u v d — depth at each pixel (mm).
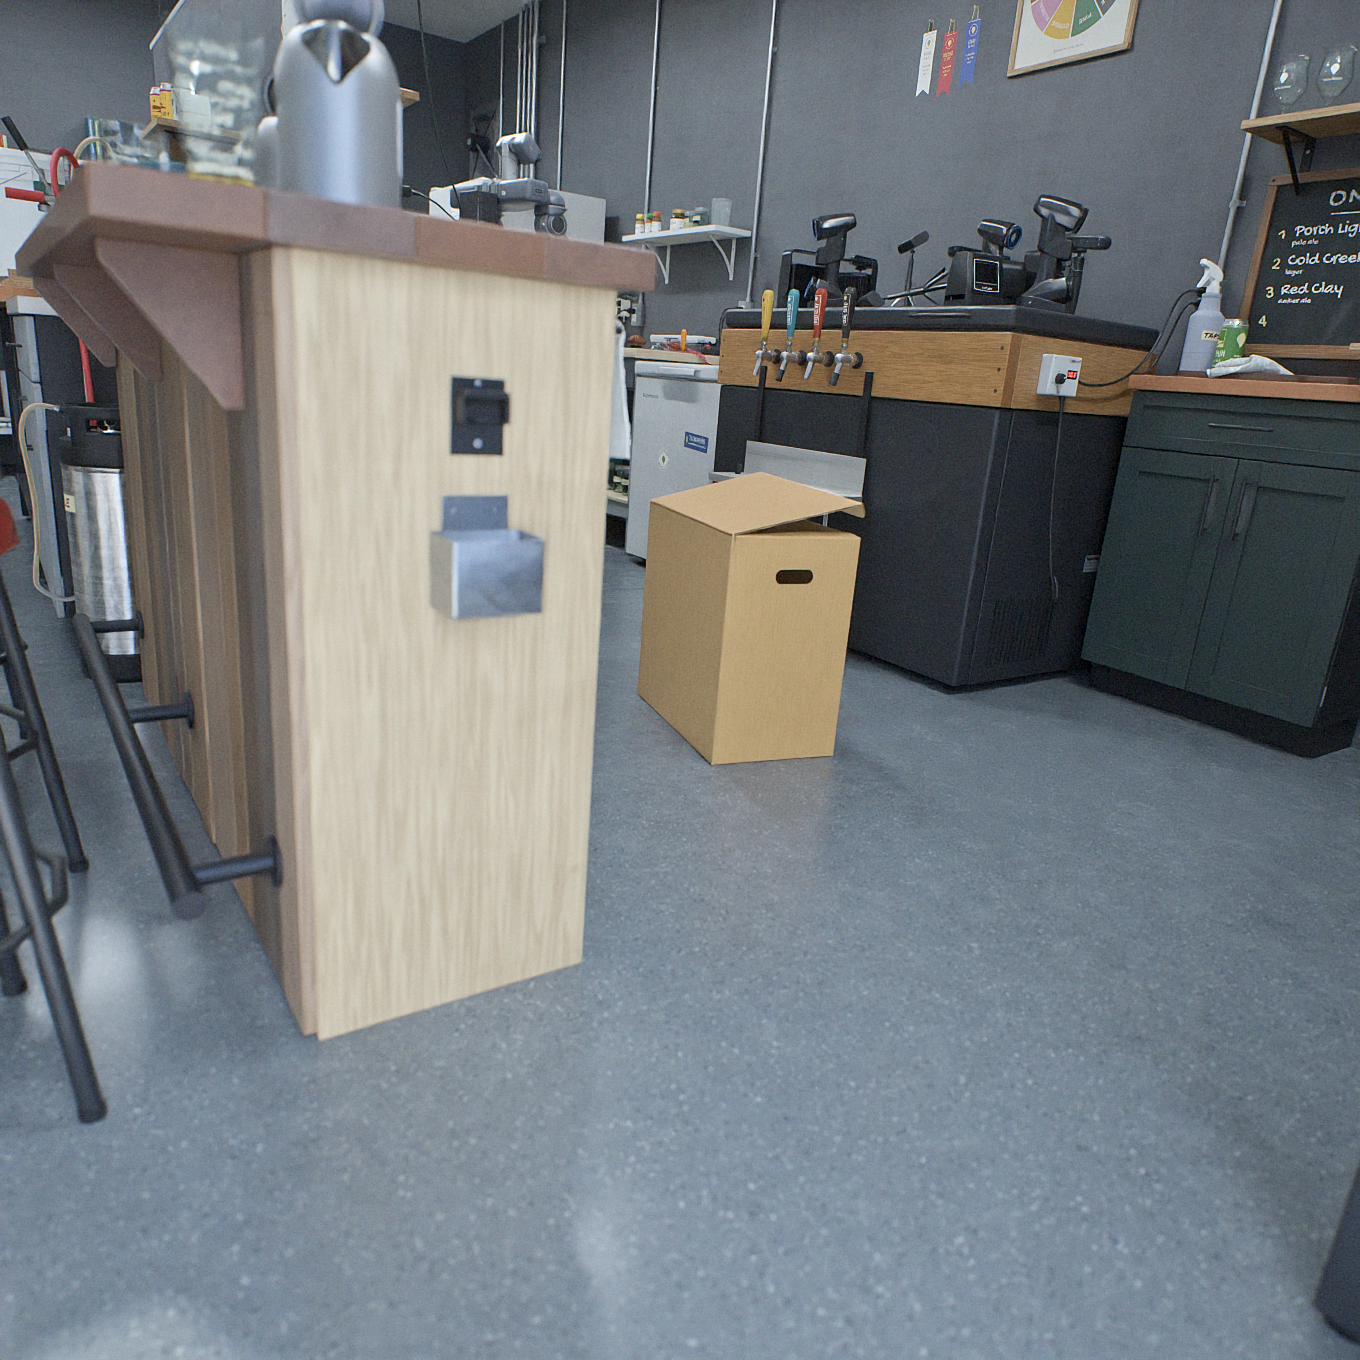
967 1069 1241
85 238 1020
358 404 1017
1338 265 2539
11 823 948
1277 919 1681
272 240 891
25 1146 1011
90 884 1497
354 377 1007
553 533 1185
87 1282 872
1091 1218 1028
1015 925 1593
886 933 1539
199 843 1645
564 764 1288
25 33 5334
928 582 2805
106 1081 1107
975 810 2028
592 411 1168
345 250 928
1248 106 2682
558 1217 977
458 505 1107
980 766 2274
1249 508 2510
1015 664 2902
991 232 3021
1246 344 2734
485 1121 1093
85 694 2274
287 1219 951
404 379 1036
